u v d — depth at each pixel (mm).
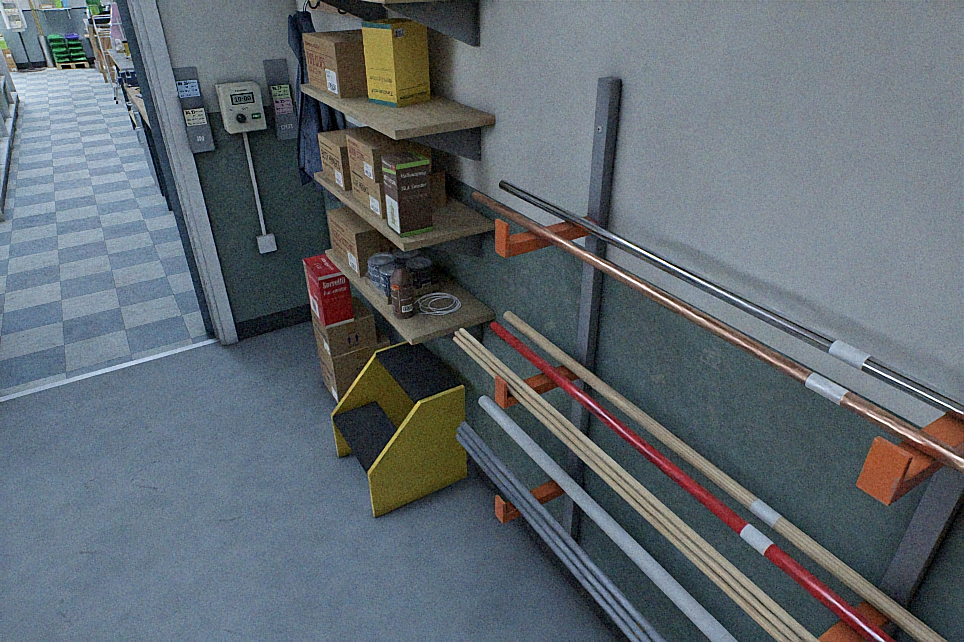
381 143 1850
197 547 2236
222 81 2845
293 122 3051
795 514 1197
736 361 1219
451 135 1761
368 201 1957
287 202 3241
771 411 1179
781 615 966
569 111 1442
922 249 877
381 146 1821
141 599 2059
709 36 1075
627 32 1229
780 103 998
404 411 2703
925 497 937
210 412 2894
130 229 4833
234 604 2039
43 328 3563
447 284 2194
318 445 2692
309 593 2071
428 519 2334
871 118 888
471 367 2298
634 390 1516
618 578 1815
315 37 1964
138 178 5932
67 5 11541
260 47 2867
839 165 945
